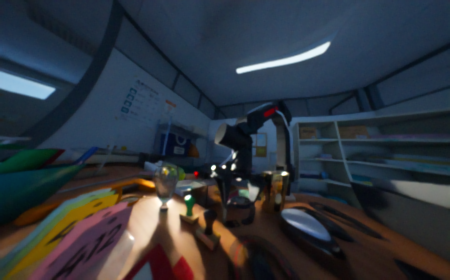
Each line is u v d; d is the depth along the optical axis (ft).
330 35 3.192
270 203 0.812
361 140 3.667
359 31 3.252
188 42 3.691
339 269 0.438
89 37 4.244
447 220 0.736
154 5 2.953
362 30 3.248
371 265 0.545
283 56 3.829
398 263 0.530
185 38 3.543
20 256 0.408
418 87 5.466
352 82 4.817
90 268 0.343
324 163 4.838
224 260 0.389
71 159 1.966
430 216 0.765
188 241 0.451
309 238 0.473
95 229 0.329
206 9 2.803
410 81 5.091
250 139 0.938
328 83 4.872
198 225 0.588
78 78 6.937
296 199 1.142
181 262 0.338
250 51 3.919
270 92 6.646
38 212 0.630
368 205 0.961
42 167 0.720
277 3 2.649
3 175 0.624
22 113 7.021
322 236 0.478
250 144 0.911
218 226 0.605
